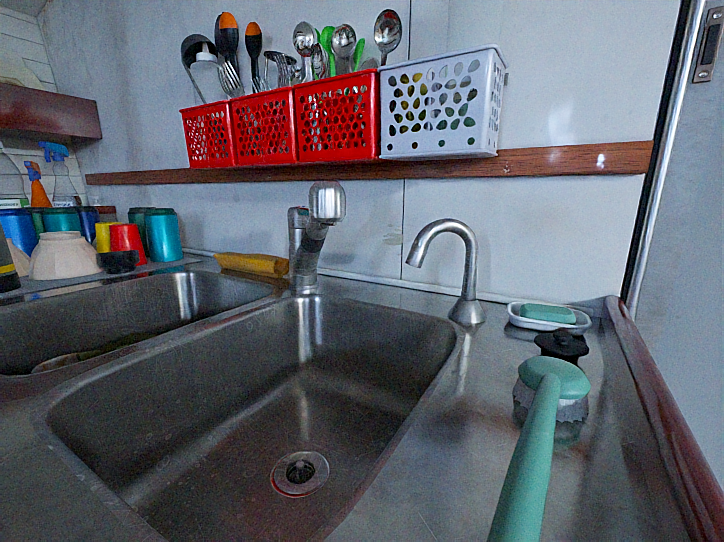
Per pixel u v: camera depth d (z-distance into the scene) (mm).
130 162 1186
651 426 242
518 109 538
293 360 660
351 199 740
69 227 993
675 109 445
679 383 588
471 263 512
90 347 702
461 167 586
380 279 730
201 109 747
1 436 277
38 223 1008
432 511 213
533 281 581
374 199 710
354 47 603
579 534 198
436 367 543
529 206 560
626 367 333
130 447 416
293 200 829
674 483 193
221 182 955
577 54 486
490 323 515
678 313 569
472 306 521
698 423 586
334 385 653
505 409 312
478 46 437
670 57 459
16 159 1247
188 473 456
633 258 517
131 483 415
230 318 538
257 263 778
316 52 576
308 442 518
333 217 506
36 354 629
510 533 174
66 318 664
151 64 1007
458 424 292
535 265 574
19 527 202
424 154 510
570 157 501
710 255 533
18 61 1253
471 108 463
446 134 489
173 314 846
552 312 488
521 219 570
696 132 444
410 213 673
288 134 638
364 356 624
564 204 533
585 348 393
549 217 548
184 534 377
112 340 736
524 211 565
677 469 199
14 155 1243
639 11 444
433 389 344
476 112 461
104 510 213
